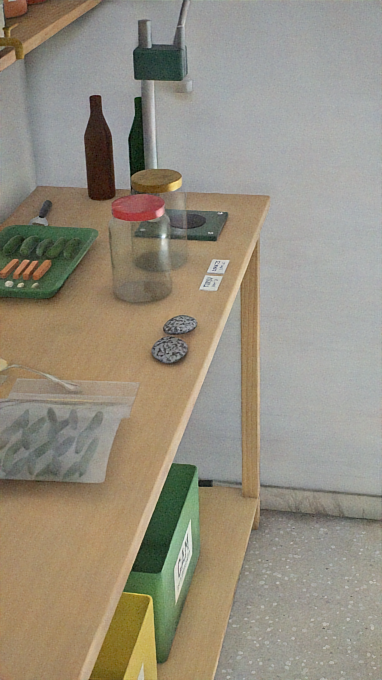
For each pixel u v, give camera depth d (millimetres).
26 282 2012
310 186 2414
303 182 2412
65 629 1198
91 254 2127
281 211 2455
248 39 2288
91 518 1377
